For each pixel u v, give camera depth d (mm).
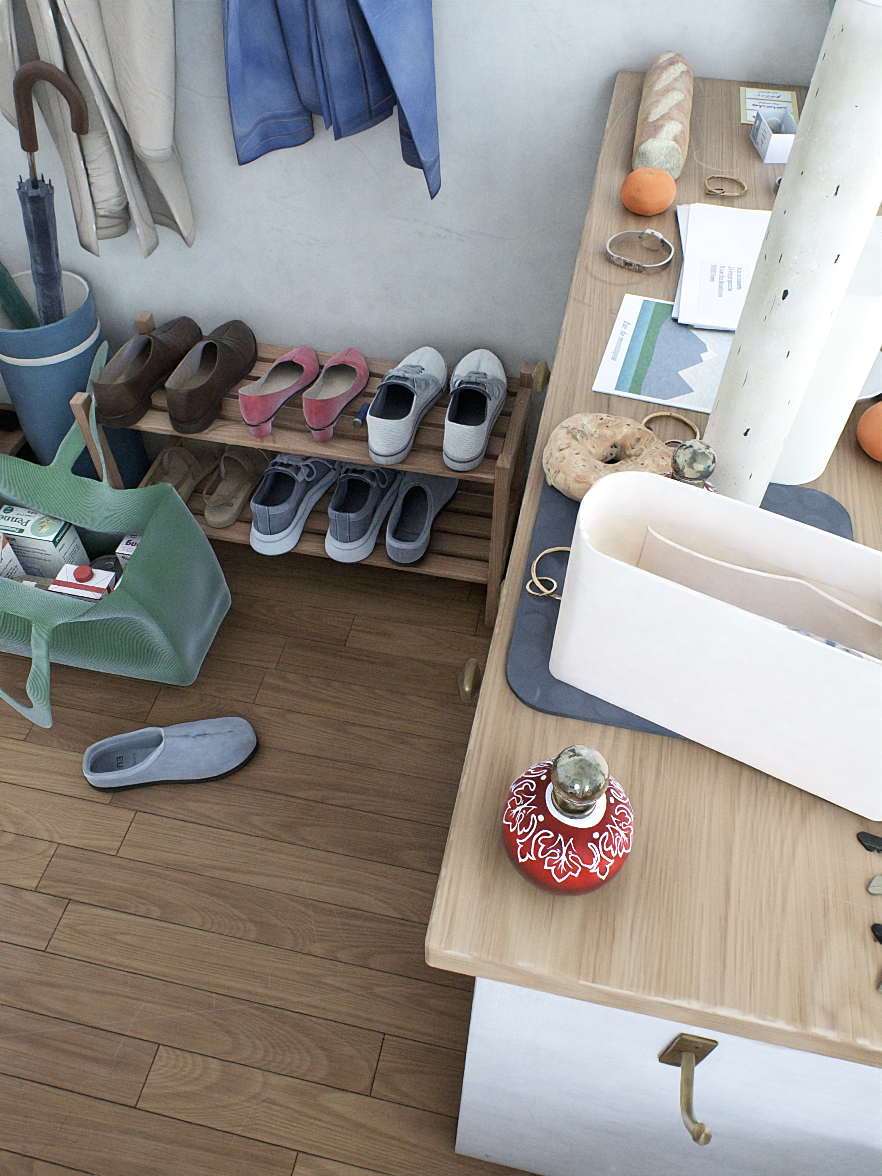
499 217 1317
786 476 613
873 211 431
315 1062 1136
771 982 401
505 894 427
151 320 1558
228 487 1628
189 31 1209
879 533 589
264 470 1666
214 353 1510
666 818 454
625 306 765
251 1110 1100
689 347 725
